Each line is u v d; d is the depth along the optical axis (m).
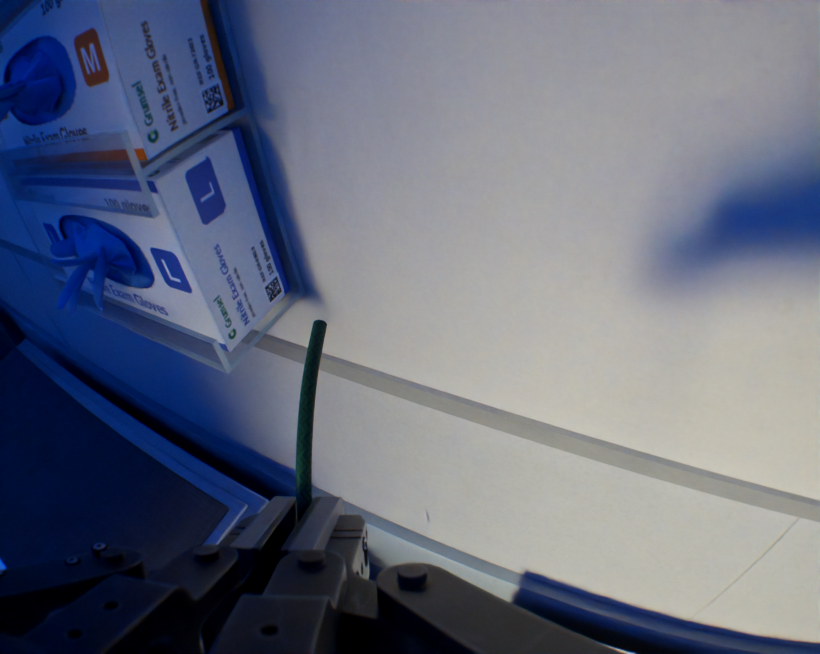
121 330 0.643
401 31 0.196
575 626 0.511
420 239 0.274
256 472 0.671
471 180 0.233
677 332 0.230
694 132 0.165
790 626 0.347
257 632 0.051
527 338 0.284
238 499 0.580
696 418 0.258
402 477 0.487
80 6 0.165
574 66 0.173
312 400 0.126
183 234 0.256
